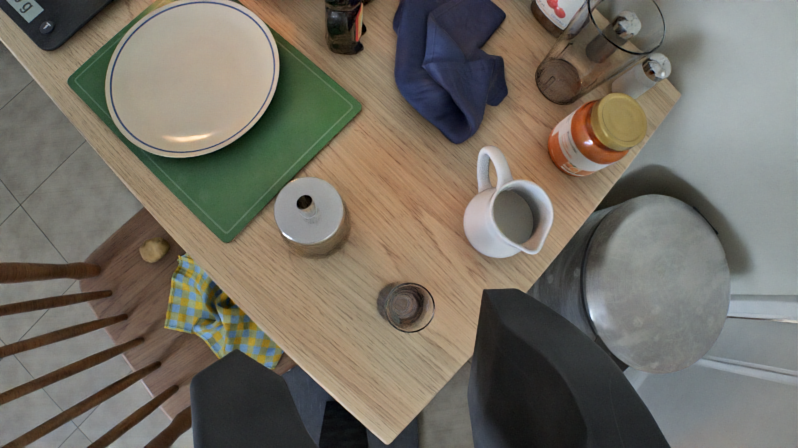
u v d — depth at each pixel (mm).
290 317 438
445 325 457
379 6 504
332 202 362
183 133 437
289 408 94
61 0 438
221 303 687
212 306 681
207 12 457
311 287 446
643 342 611
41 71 441
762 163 549
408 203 471
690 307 618
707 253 643
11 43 440
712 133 584
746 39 444
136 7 466
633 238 632
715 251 651
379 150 476
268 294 439
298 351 434
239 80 456
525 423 122
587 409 90
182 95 446
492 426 141
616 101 405
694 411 779
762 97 481
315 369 434
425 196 475
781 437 592
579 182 501
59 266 603
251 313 434
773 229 616
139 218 715
